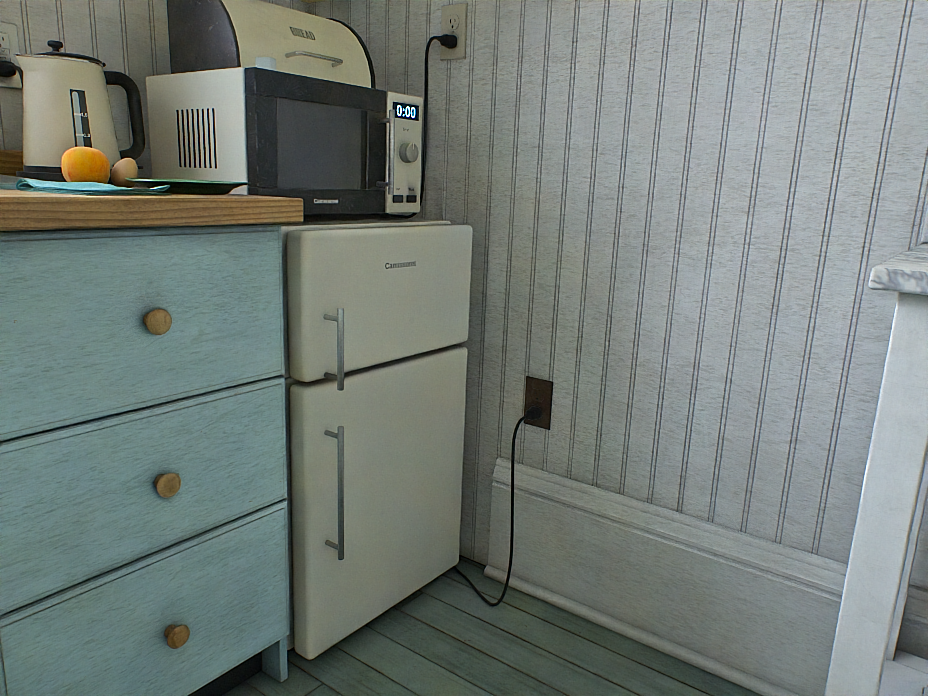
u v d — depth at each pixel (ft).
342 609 4.624
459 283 5.034
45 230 2.878
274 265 3.796
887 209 3.804
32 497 2.999
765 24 4.006
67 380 3.030
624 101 4.564
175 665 3.731
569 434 5.227
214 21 4.235
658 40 4.373
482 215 5.366
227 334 3.634
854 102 3.813
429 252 4.708
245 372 3.765
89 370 3.098
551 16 4.767
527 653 4.848
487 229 5.360
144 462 3.385
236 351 3.696
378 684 4.494
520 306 5.297
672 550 4.807
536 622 5.191
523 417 5.191
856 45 3.766
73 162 3.742
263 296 3.773
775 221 4.144
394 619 5.162
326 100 4.336
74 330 3.018
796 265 4.116
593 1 4.577
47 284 2.900
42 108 3.932
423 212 5.702
